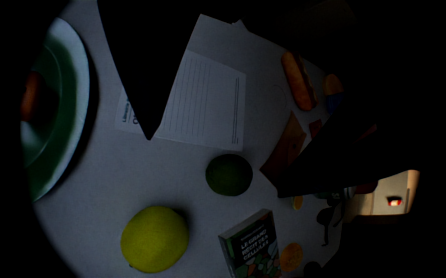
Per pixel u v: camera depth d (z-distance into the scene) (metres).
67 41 0.176
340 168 0.058
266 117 0.392
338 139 0.070
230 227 0.311
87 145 0.204
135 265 0.166
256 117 0.375
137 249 0.167
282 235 0.387
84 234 0.181
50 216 0.156
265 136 0.383
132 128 0.240
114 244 0.203
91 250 0.181
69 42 0.177
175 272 0.243
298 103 0.441
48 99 0.168
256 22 1.561
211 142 0.307
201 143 0.297
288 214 0.404
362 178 0.055
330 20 1.335
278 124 0.412
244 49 0.381
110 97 0.227
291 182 0.079
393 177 3.266
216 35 0.343
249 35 0.398
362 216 2.615
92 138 0.209
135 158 0.239
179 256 0.190
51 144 0.167
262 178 0.366
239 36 0.378
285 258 0.360
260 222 0.320
